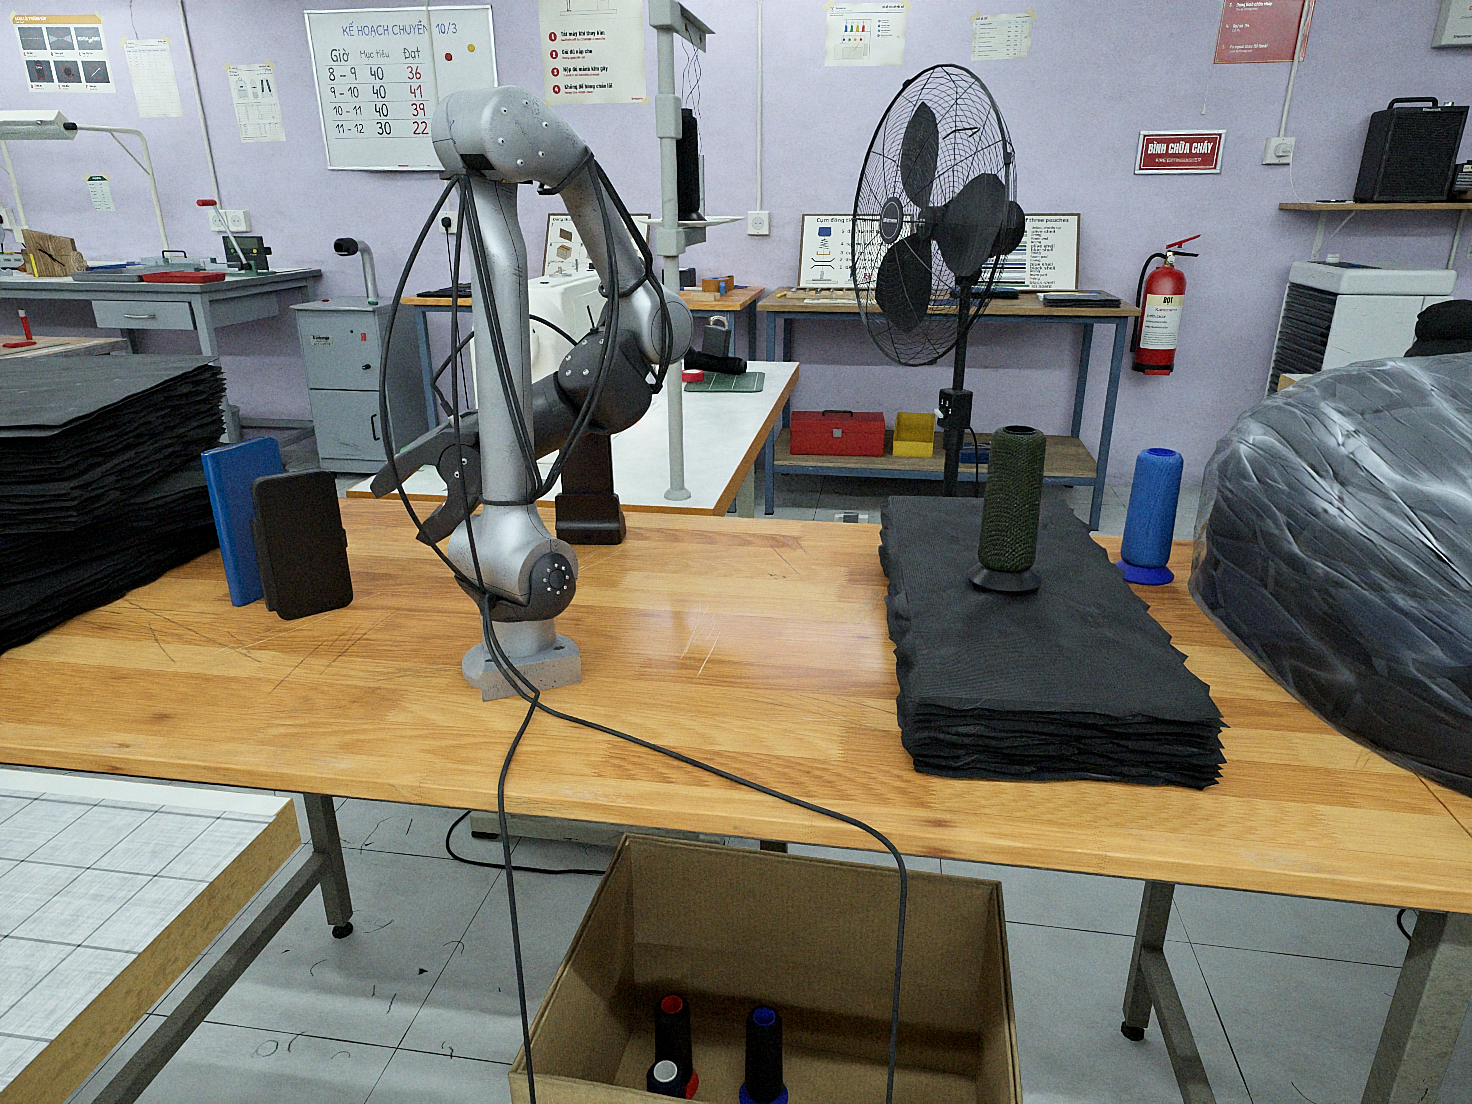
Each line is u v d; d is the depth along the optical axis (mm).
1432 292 3065
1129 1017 1371
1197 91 3436
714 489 1386
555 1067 1050
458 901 1656
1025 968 1510
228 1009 1442
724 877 1278
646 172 3843
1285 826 650
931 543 991
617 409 855
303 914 1629
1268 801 677
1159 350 3603
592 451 1138
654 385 900
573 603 1004
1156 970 1284
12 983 524
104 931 560
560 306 1461
